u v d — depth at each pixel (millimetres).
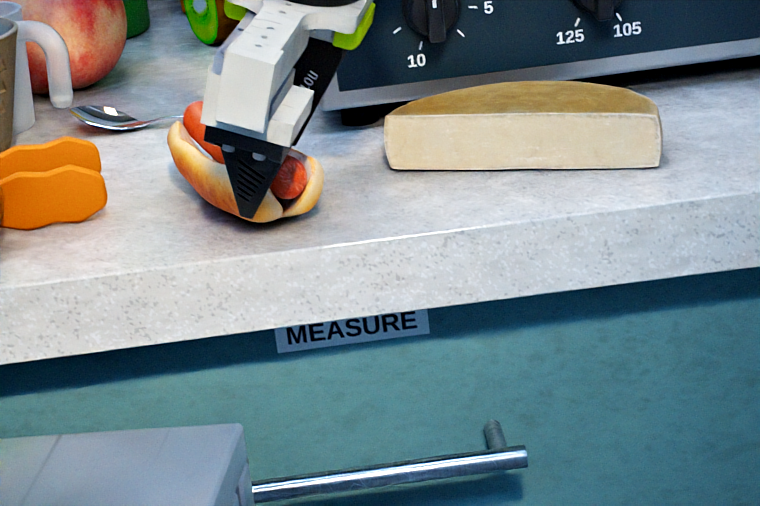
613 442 866
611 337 846
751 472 877
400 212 813
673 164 834
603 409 860
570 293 837
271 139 727
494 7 926
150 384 838
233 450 635
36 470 635
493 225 783
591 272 794
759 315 847
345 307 792
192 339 793
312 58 834
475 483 869
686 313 844
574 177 832
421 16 907
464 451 862
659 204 785
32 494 618
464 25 929
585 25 933
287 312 791
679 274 798
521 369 849
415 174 864
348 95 939
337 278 787
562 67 942
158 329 790
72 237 832
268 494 818
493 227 783
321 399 847
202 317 789
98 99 1075
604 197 800
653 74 987
